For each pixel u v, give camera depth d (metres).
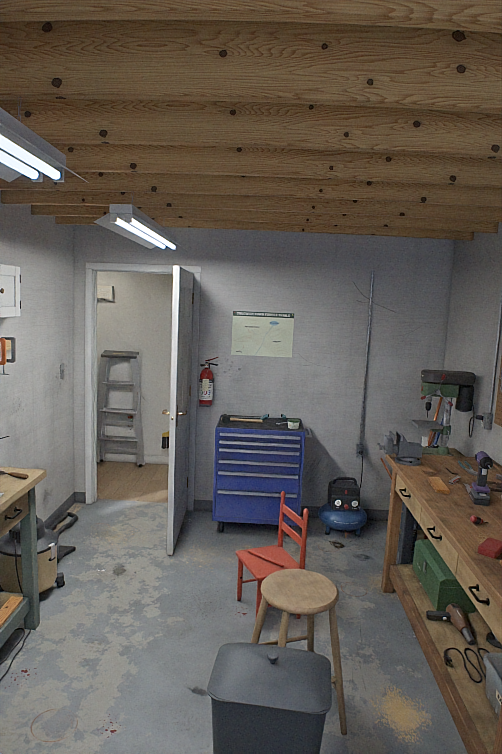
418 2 0.896
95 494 4.520
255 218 3.321
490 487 2.634
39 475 2.610
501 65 1.273
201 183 2.523
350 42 1.283
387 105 1.323
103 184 2.544
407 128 1.686
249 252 4.130
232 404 4.306
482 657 2.326
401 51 1.281
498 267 3.241
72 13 0.935
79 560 3.487
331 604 2.039
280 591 2.109
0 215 2.987
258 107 1.698
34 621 2.700
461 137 1.681
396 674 2.495
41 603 2.960
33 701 2.209
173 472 3.538
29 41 1.316
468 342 3.688
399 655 2.640
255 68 1.303
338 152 2.090
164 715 2.181
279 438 3.804
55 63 1.322
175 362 3.432
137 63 1.313
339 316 4.168
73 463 4.422
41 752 1.946
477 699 2.067
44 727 2.070
